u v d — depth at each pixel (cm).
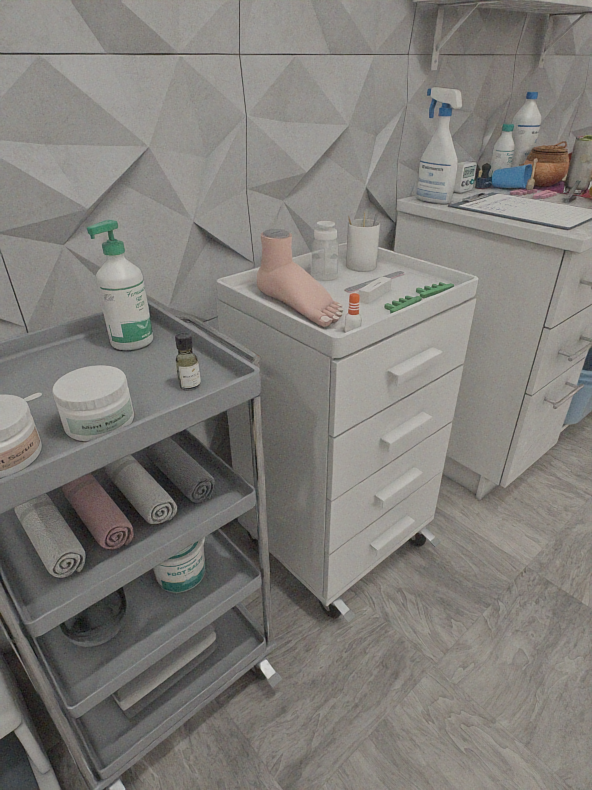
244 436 121.6
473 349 144.1
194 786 99.6
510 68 162.5
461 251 135.8
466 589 136.2
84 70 86.2
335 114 122.4
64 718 77.6
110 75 89.4
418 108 142.4
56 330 88.0
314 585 122.3
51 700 74.0
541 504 162.1
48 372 80.7
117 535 78.5
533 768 101.8
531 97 153.0
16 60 79.6
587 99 201.0
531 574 140.1
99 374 67.7
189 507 86.5
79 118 88.3
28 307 95.7
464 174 147.7
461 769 101.7
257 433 80.2
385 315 98.0
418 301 102.6
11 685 98.3
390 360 96.3
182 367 73.7
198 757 103.7
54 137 87.9
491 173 159.3
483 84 154.8
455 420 158.5
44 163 87.7
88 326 91.4
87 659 86.7
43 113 85.3
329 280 113.8
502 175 152.2
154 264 107.8
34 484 57.9
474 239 131.7
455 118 152.5
